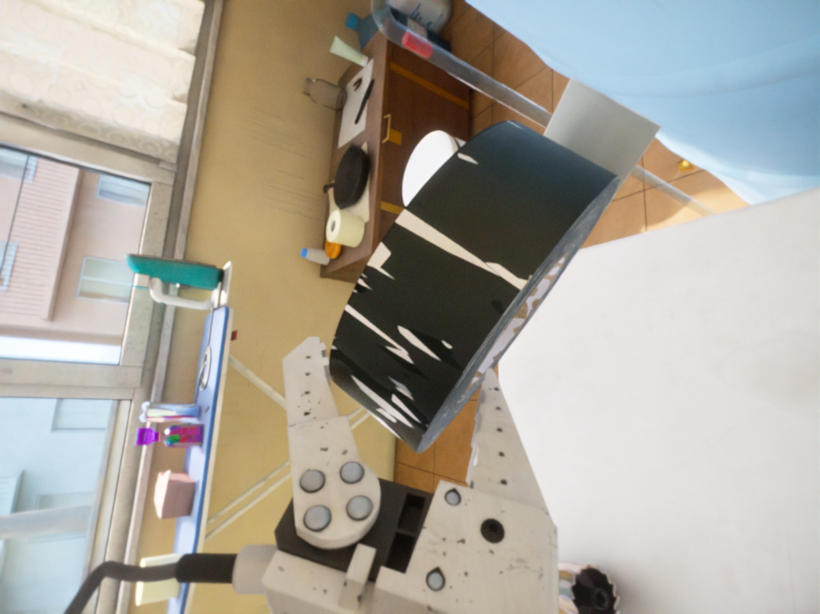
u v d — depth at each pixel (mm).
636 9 258
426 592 94
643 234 306
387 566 107
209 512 1561
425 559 100
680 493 262
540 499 122
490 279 123
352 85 1872
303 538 102
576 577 293
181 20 1636
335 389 1894
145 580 108
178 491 1265
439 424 170
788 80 292
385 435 2003
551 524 113
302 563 102
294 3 2030
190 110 1753
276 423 1734
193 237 1651
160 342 1558
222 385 1286
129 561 1386
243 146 1805
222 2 1799
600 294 325
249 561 109
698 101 346
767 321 239
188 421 1352
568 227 125
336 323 1938
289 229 1871
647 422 284
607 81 367
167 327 1532
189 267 1387
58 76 1398
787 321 232
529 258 122
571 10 277
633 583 276
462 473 1631
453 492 115
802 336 226
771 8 236
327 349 1897
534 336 370
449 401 147
